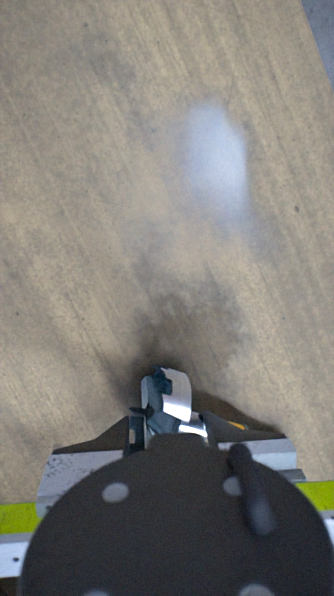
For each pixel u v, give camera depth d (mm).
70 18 266
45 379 319
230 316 304
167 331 308
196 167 283
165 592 78
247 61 268
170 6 263
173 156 282
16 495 341
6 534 191
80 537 92
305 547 85
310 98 271
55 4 264
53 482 205
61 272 301
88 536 92
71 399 322
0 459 335
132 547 88
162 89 273
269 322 304
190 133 278
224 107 274
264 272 296
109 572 83
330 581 77
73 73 273
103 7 264
